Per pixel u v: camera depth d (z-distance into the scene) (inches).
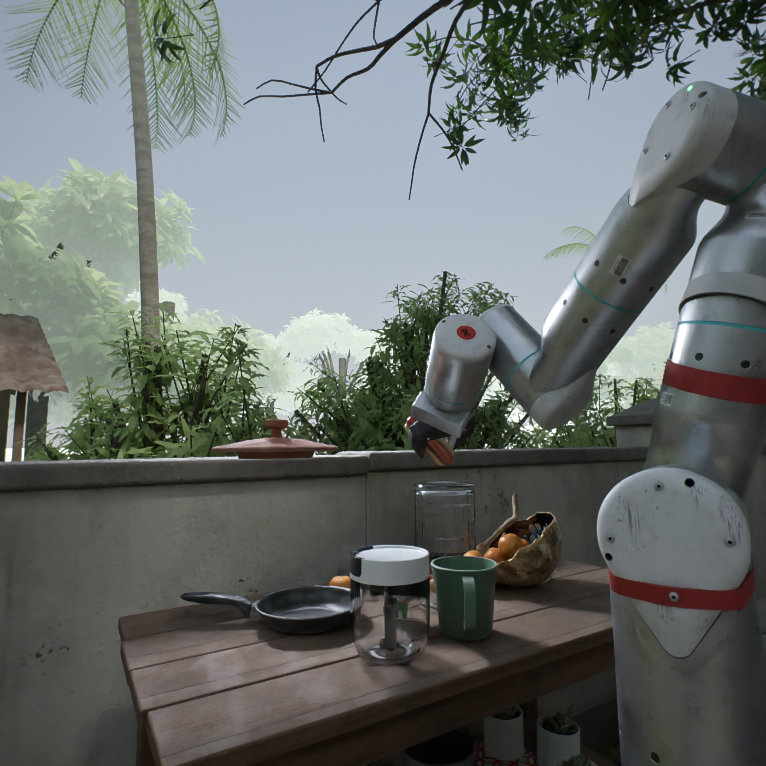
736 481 20.06
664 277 24.49
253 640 34.67
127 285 688.07
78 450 116.59
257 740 22.94
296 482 52.44
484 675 29.94
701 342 20.16
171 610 41.24
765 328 19.14
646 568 17.38
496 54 301.38
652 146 21.67
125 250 573.05
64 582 41.20
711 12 270.71
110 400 122.19
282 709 25.53
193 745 22.53
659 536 17.25
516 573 44.05
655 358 914.38
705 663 16.65
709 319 20.06
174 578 45.47
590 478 76.77
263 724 24.18
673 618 16.83
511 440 188.31
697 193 21.48
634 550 17.64
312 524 52.85
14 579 39.55
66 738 40.16
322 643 33.97
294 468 51.70
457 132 324.53
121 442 110.12
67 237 539.91
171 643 34.29
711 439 19.81
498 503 66.54
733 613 16.68
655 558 17.26
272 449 33.21
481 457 64.98
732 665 16.55
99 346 435.56
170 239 576.56
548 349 28.66
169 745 22.55
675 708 16.89
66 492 41.94
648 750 17.44
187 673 29.69
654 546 17.31
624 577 17.80
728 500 16.52
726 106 19.10
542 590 45.68
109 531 43.24
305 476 52.36
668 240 22.86
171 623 38.20
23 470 39.98
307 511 52.72
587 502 75.81
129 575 43.66
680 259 23.94
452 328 30.96
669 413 20.84
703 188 20.96
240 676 29.23
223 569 47.75
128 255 604.19
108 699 41.90
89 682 41.35
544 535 44.26
